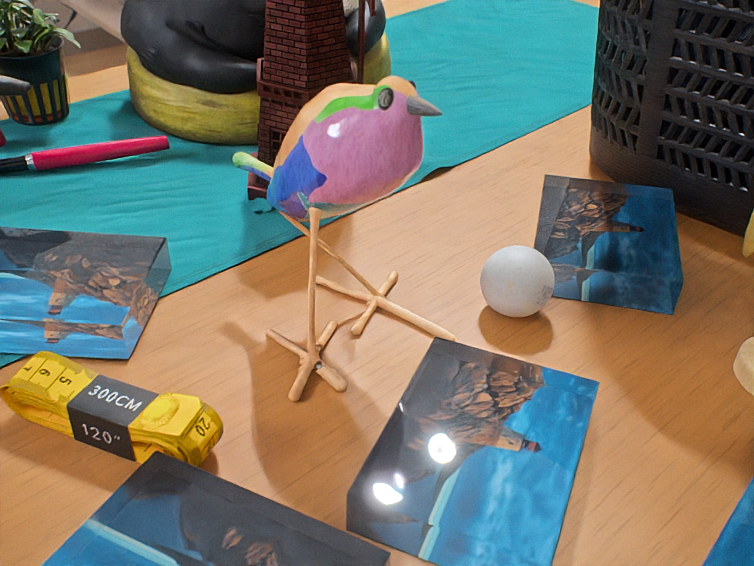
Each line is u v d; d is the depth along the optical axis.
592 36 0.782
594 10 0.845
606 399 0.375
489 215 0.509
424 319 0.412
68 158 0.531
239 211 0.502
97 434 0.336
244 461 0.338
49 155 0.528
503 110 0.639
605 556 0.306
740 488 0.336
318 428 0.354
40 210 0.494
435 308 0.428
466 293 0.440
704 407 0.373
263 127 0.489
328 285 0.438
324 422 0.357
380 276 0.451
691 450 0.351
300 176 0.341
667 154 0.492
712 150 0.472
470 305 0.431
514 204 0.521
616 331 0.416
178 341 0.400
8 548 0.304
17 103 0.575
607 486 0.333
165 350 0.395
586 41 0.770
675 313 0.430
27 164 0.526
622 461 0.345
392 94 0.311
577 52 0.746
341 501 0.323
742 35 0.482
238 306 0.425
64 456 0.339
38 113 0.582
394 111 0.312
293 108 0.474
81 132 0.583
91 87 0.651
